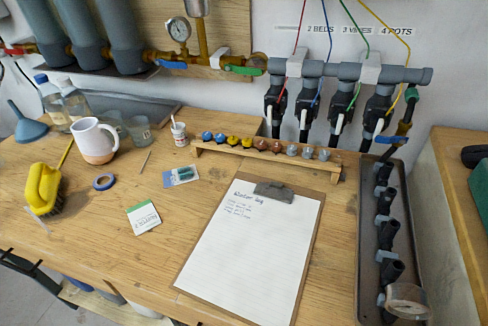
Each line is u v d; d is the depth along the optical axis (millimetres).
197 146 717
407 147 794
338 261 499
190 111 928
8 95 1335
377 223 536
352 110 650
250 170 693
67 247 563
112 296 1022
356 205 588
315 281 475
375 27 624
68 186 699
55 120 837
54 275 1395
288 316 433
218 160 730
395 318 395
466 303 448
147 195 655
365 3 601
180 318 588
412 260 483
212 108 948
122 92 1048
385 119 620
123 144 816
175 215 604
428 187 679
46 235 590
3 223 624
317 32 672
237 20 704
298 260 501
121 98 1028
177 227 580
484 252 451
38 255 663
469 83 634
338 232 543
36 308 1278
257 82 821
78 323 1215
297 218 569
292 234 542
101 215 620
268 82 809
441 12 567
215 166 714
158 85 963
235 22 710
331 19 644
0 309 1287
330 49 646
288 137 919
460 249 486
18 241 584
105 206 639
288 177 664
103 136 709
